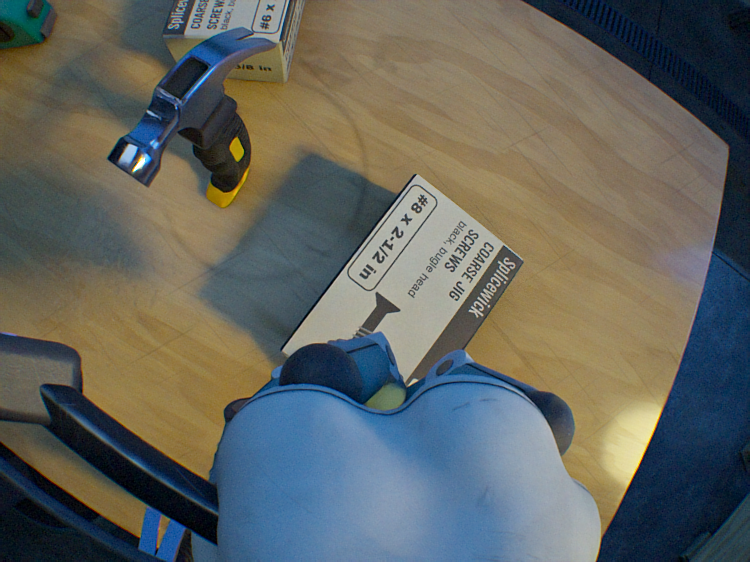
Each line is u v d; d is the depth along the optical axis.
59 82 0.314
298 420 0.086
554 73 0.370
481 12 0.367
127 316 0.307
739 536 0.991
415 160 0.346
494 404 0.088
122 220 0.313
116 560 1.015
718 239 1.365
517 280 0.347
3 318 0.290
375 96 0.347
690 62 1.432
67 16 0.319
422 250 0.274
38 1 0.277
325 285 0.329
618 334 0.355
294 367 0.102
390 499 0.075
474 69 0.360
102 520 0.804
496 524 0.072
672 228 0.372
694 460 1.279
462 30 0.363
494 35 0.366
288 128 0.336
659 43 1.413
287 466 0.078
